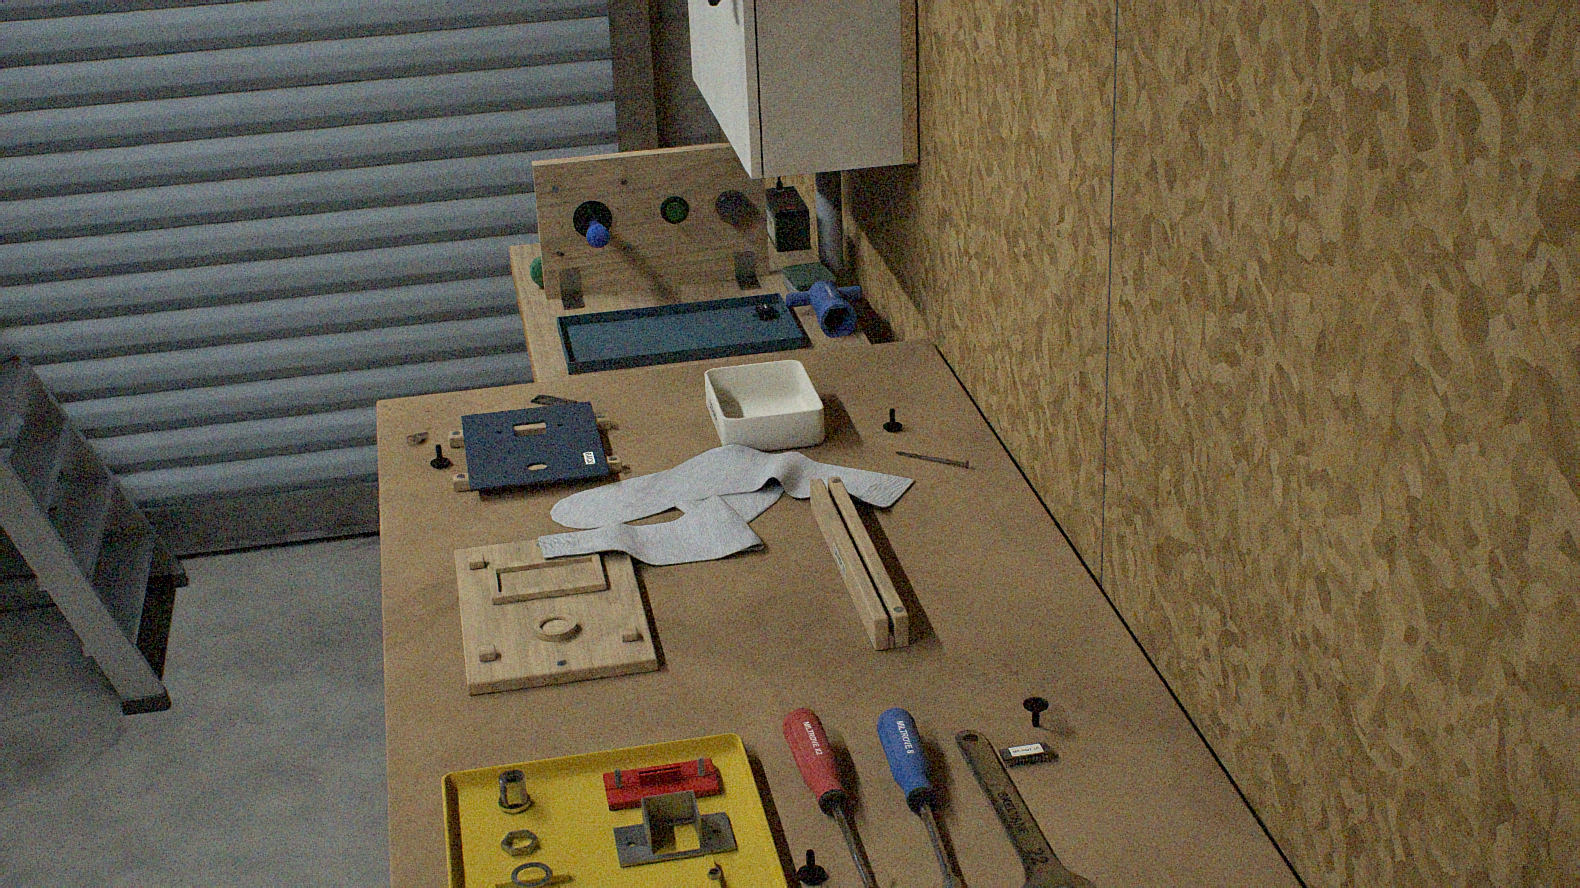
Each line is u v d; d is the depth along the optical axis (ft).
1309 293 4.132
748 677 5.341
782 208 8.387
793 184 9.896
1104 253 5.387
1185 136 4.706
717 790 4.843
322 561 12.302
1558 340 3.224
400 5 11.343
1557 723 3.366
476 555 5.870
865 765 4.958
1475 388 3.505
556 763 4.949
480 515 6.240
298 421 12.251
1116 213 5.247
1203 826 4.683
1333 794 4.309
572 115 11.792
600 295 8.057
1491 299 3.416
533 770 4.945
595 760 4.966
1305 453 4.245
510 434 6.643
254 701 10.910
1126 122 5.091
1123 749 4.974
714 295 8.007
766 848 4.653
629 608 5.612
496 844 4.715
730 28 7.248
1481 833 3.674
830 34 7.025
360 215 11.809
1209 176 4.590
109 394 11.966
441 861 4.682
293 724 10.691
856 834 4.710
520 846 4.705
